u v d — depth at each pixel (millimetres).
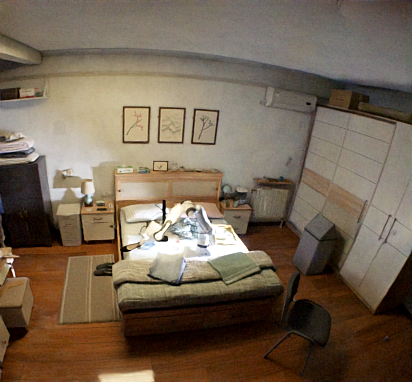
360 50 1401
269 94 3398
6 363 2179
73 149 3580
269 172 4191
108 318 2772
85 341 2500
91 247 3938
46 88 3064
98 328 2655
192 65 3182
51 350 2371
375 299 2737
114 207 4152
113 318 2776
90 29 1847
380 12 624
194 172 3879
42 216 3593
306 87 3474
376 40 1087
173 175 3778
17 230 3648
